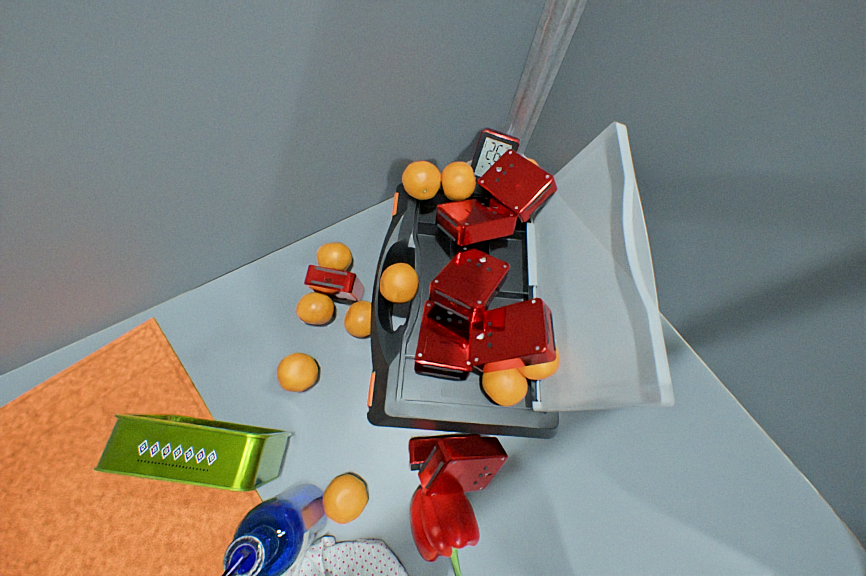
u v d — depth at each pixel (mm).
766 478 568
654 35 456
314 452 544
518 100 664
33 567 468
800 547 534
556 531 523
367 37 422
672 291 619
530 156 773
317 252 623
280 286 642
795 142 389
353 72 450
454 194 560
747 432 593
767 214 443
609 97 549
